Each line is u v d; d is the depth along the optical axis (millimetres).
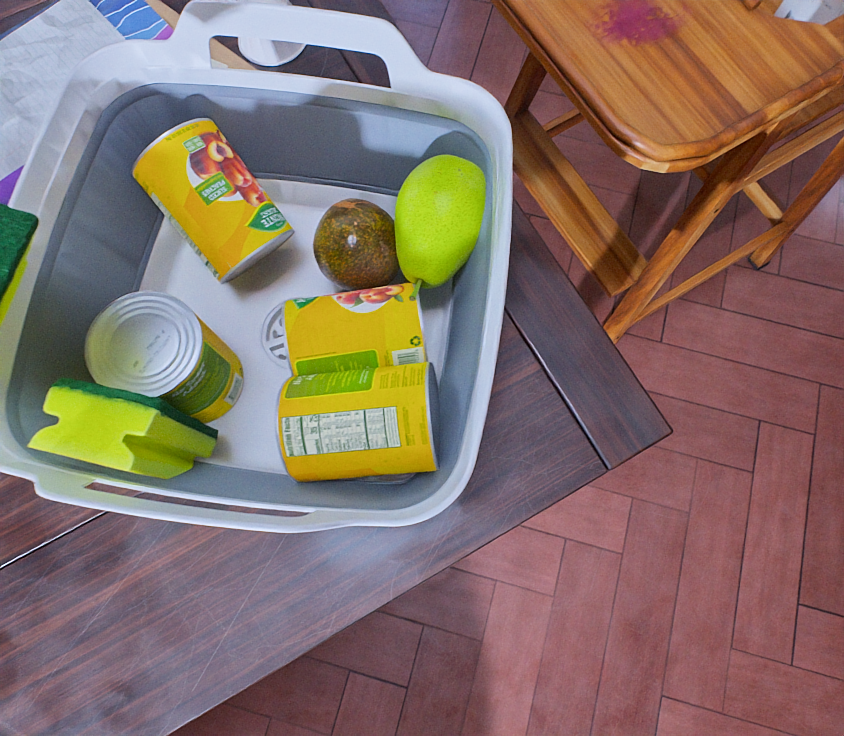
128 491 455
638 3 563
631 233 1355
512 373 483
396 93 384
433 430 355
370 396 346
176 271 480
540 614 1133
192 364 358
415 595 1140
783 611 1137
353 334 391
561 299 501
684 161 516
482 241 387
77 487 289
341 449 347
